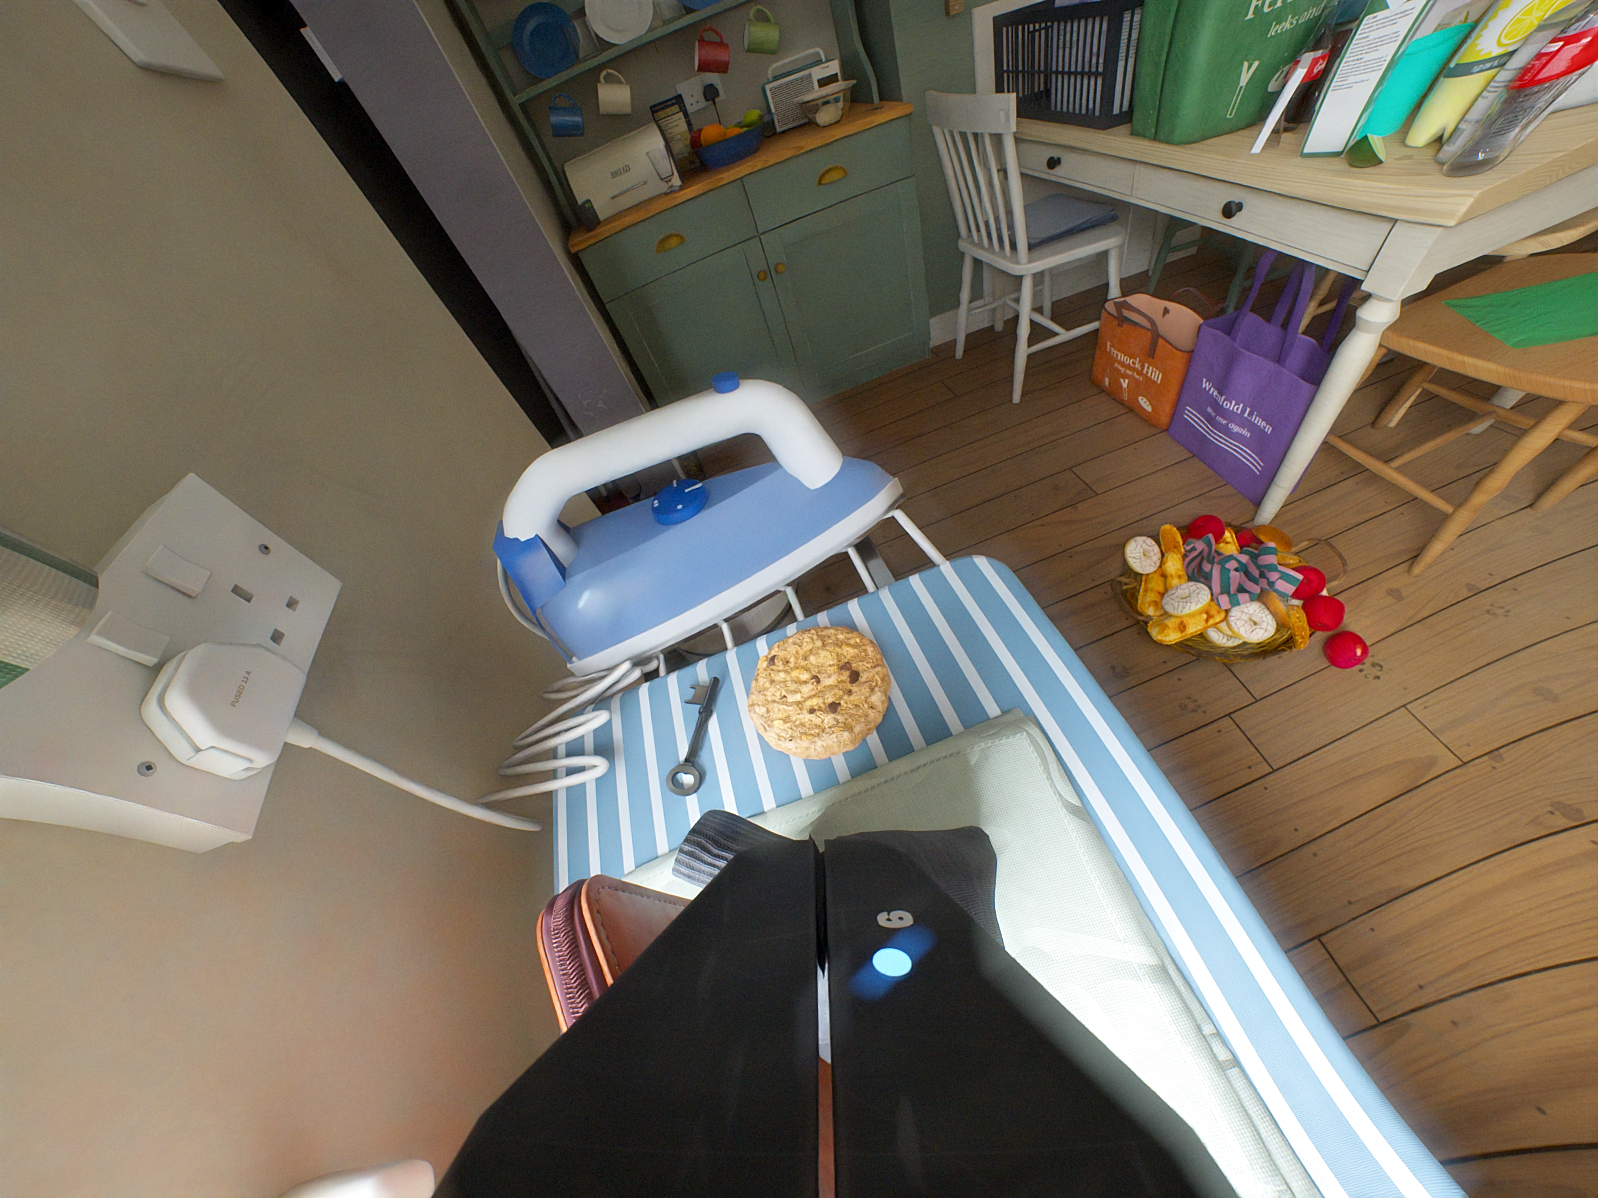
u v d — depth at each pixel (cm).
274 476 27.4
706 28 123.7
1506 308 77.5
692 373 179.6
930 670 29.2
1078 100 110.0
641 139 136.1
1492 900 66.1
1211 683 100.1
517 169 121.0
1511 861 67.7
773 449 32.6
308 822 22.5
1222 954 17.9
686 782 29.7
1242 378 107.7
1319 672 93.7
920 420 177.3
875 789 25.9
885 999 5.8
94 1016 13.2
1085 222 133.1
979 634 29.6
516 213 120.0
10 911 12.6
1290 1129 14.4
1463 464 106.5
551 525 32.7
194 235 25.9
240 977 17.0
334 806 24.2
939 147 134.8
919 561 141.8
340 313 37.8
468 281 156.7
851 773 27.2
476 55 122.2
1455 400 99.6
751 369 184.0
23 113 20.3
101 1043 13.1
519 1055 28.0
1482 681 81.9
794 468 33.3
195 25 31.4
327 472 31.7
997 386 176.1
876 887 8.2
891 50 128.5
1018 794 23.7
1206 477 128.8
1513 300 78.0
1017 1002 5.6
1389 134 70.5
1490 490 78.8
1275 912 75.4
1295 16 74.4
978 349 192.8
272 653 18.9
